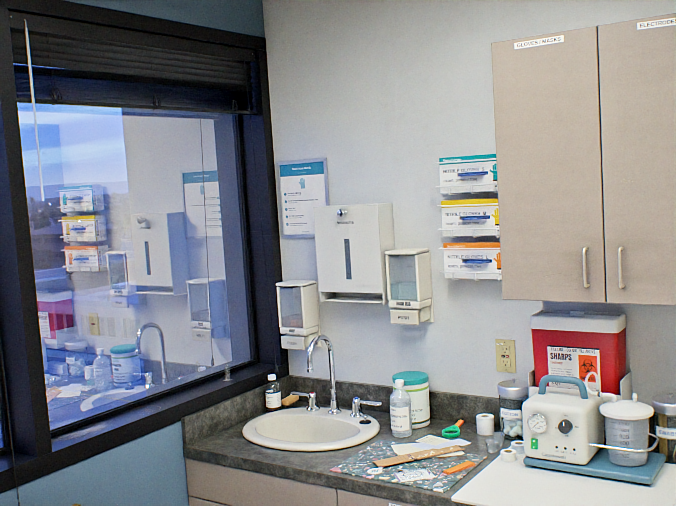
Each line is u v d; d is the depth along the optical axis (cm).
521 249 221.9
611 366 231.9
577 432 216.4
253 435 268.7
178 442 266.4
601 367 233.7
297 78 299.4
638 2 228.0
